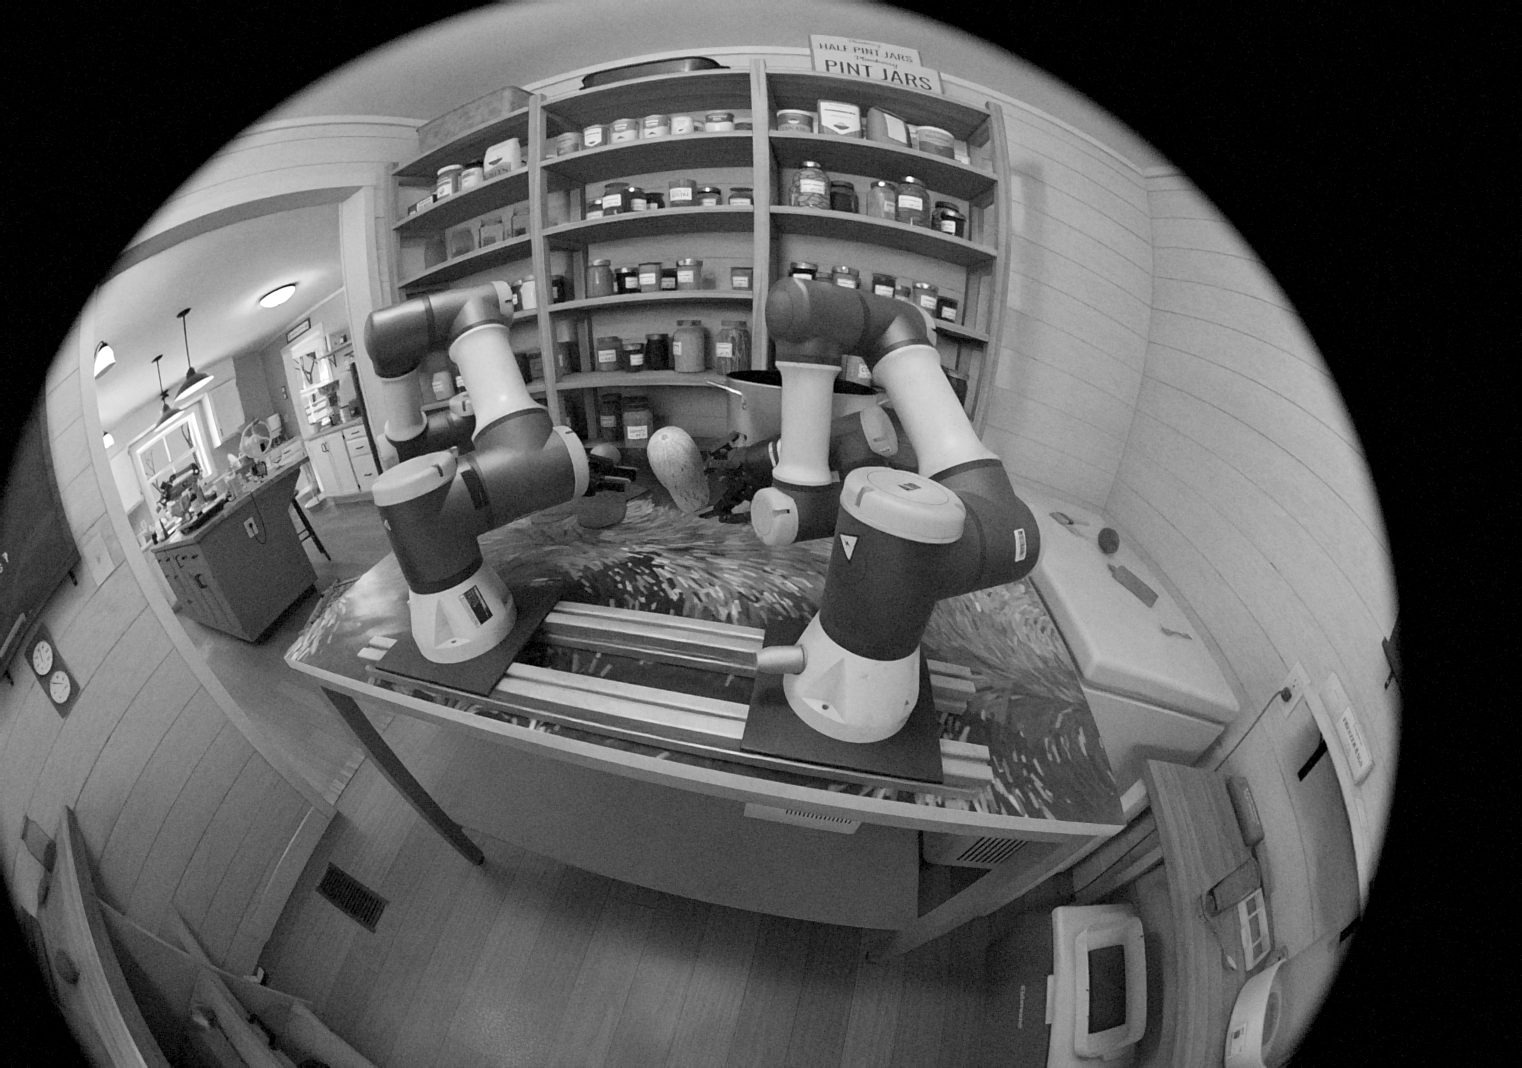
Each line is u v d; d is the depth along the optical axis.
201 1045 0.258
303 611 2.173
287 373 2.898
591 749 0.437
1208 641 0.585
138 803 0.457
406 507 0.330
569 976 0.956
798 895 0.899
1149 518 0.818
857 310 0.280
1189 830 0.383
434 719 0.519
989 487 0.286
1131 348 0.617
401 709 0.532
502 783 1.107
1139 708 0.542
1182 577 0.687
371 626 0.577
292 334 2.494
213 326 1.077
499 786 1.100
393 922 1.004
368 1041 0.724
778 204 0.729
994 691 0.467
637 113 0.492
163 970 0.285
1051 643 0.532
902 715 0.359
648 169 0.682
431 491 0.336
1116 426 0.849
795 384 0.340
